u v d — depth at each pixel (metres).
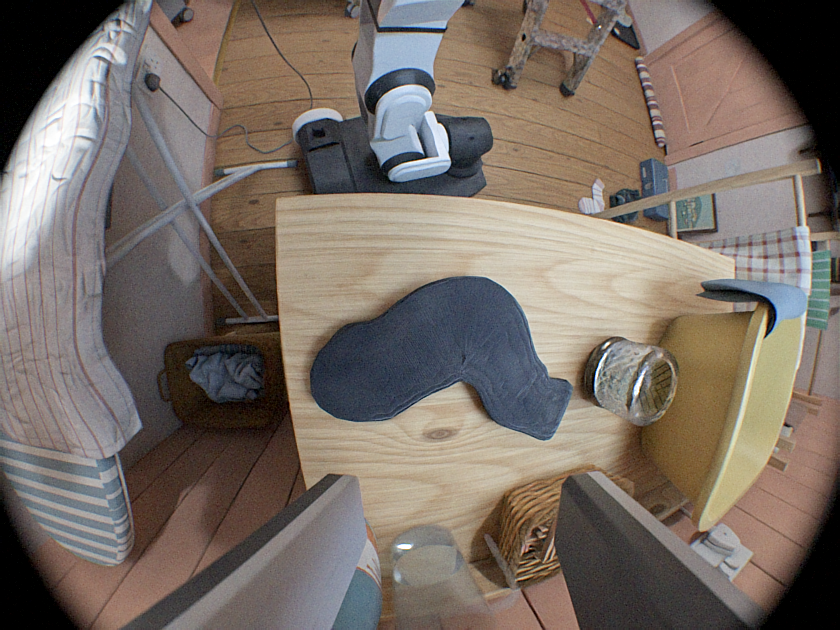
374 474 0.257
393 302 0.233
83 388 0.155
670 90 1.032
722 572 0.187
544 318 0.263
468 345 0.230
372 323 0.215
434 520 0.282
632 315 0.289
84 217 0.140
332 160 0.796
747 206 0.828
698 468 0.219
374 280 0.227
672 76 0.971
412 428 0.256
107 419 0.174
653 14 0.837
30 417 0.138
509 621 0.233
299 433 0.236
